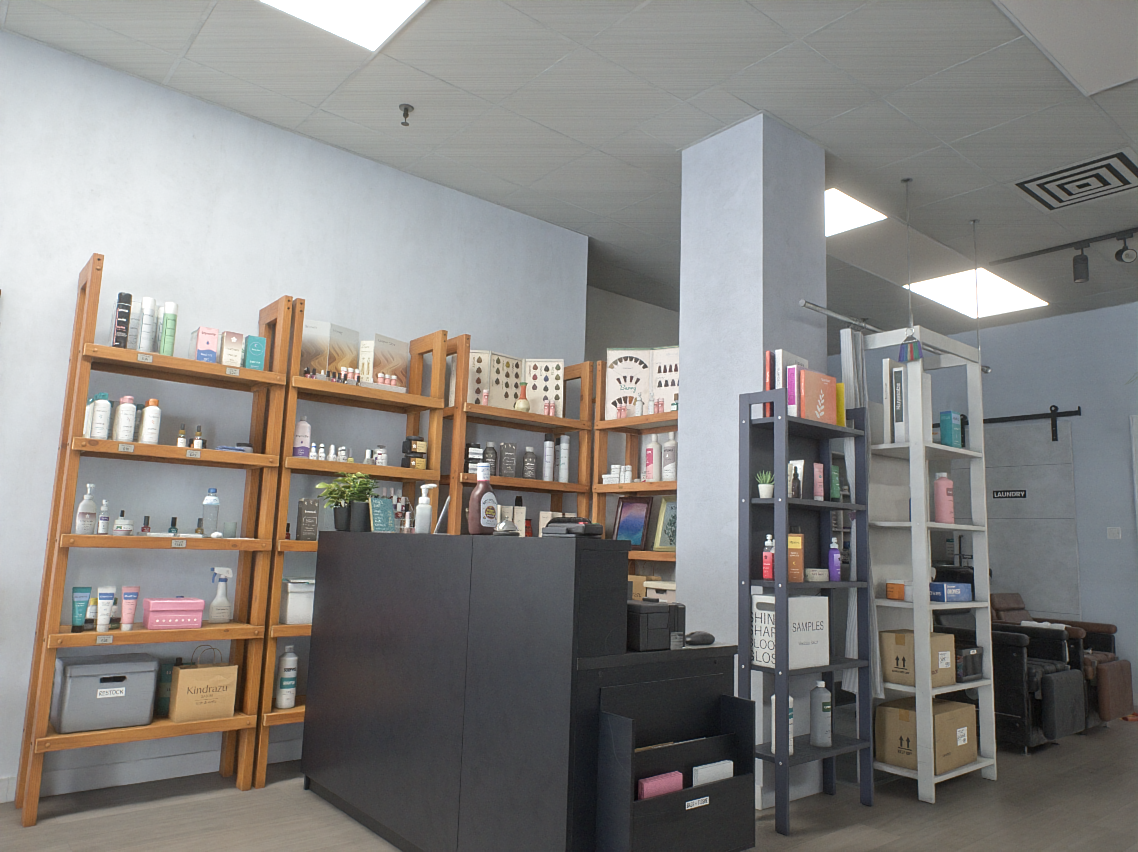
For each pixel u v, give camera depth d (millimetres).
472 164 4249
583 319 5099
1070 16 2915
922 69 3280
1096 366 6292
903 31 3045
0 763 3018
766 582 3151
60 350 3258
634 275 5919
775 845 2840
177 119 3627
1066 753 4325
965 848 2874
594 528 2220
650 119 3736
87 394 3002
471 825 2328
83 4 3051
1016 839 2983
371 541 3030
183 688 3138
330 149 4092
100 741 2915
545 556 2208
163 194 3561
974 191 4361
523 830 2144
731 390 3595
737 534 3476
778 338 3570
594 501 4484
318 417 3927
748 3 2917
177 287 3565
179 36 3229
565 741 2056
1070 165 4026
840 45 3142
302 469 3794
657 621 2287
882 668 3651
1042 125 3675
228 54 3341
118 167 3455
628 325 6412
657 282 6059
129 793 3158
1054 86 3368
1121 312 6202
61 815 2894
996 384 6861
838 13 2956
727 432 3584
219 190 3719
